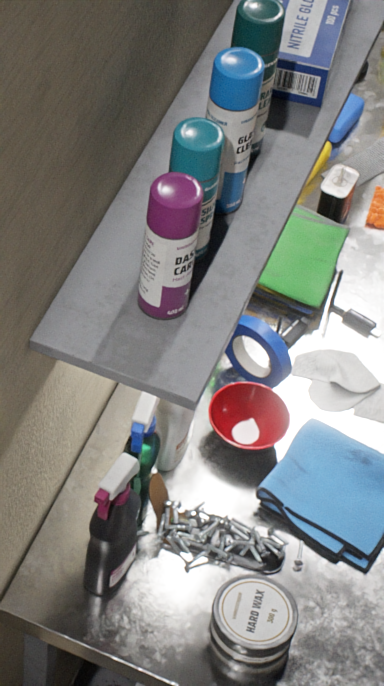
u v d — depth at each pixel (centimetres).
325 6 218.1
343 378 242.4
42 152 165.5
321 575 221.5
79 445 235.6
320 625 216.2
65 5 155.7
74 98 169.9
